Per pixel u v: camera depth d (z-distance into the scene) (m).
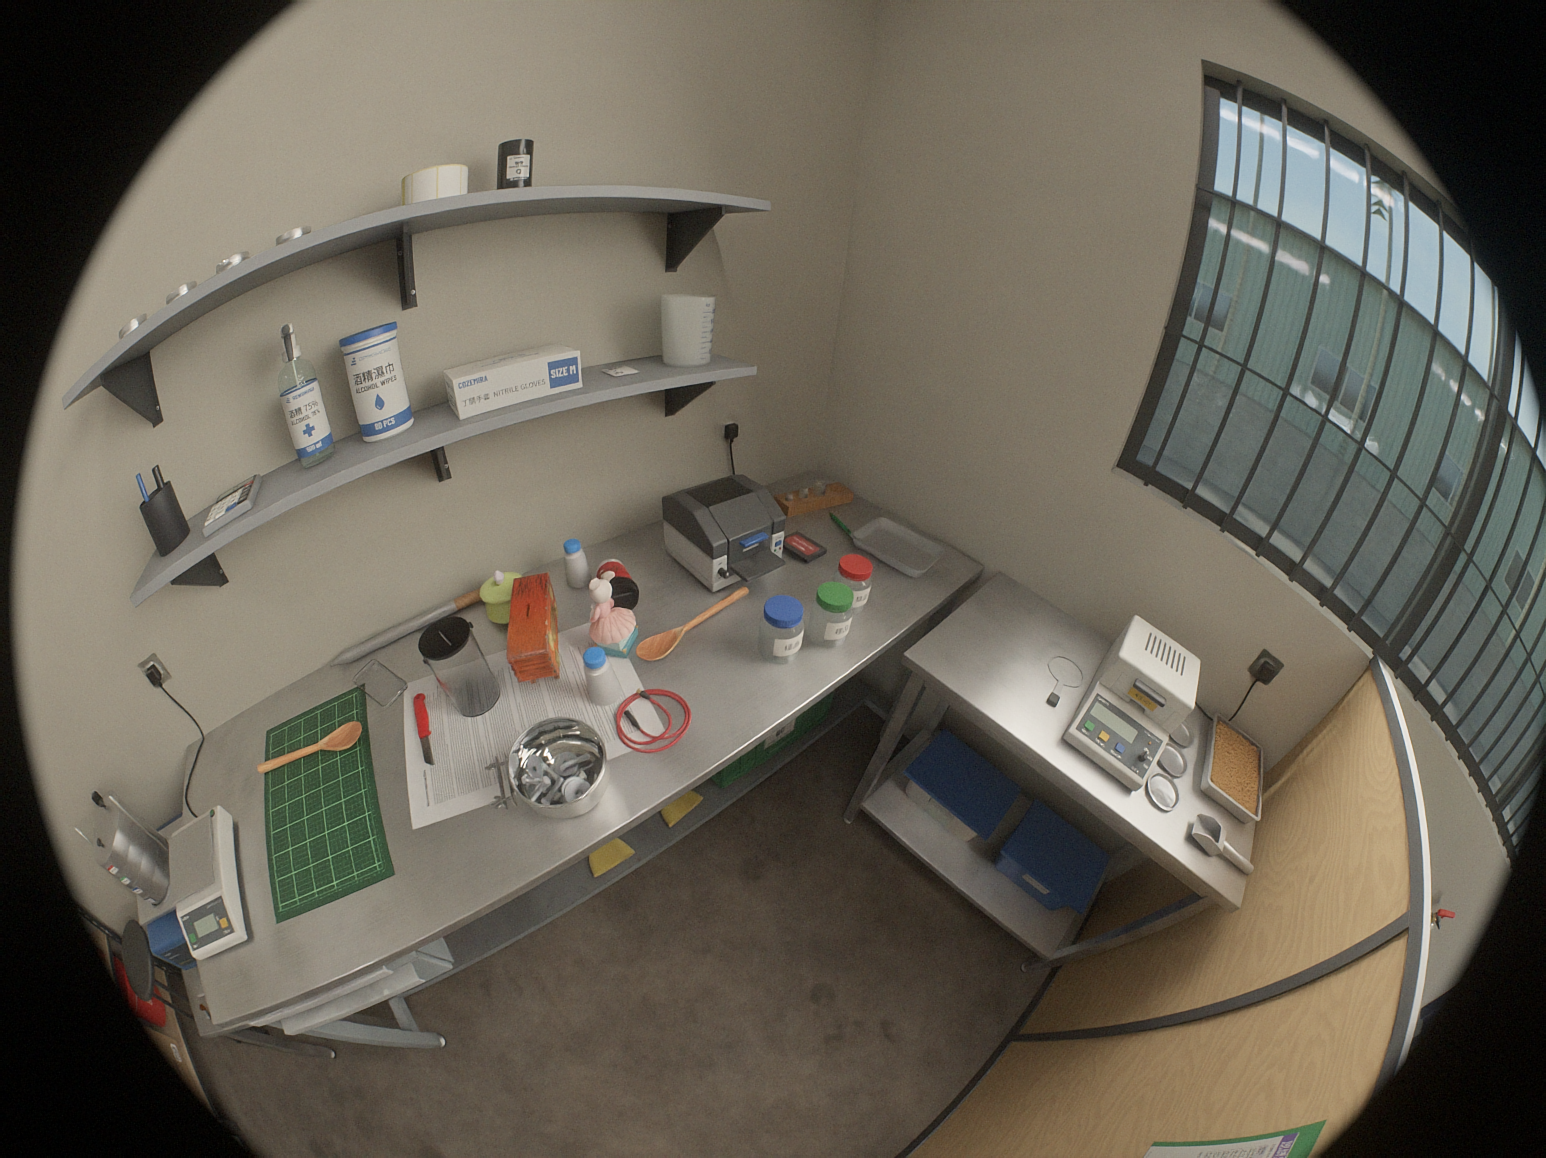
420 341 0.589
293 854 0.400
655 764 0.698
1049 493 1.031
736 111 0.662
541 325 0.742
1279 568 0.676
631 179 0.657
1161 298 0.626
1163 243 0.557
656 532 1.204
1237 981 0.353
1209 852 0.565
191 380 0.256
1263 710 0.727
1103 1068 0.461
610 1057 0.815
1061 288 0.780
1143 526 0.873
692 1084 0.790
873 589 1.103
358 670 0.723
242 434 0.394
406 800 0.555
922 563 1.208
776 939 1.181
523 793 0.606
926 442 1.243
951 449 1.193
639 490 1.150
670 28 0.429
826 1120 0.723
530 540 0.997
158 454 0.243
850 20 0.566
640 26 0.396
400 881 0.453
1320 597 0.598
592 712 0.757
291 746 0.543
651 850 1.215
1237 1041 0.234
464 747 0.656
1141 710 0.751
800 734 1.563
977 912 1.260
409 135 0.323
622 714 0.761
